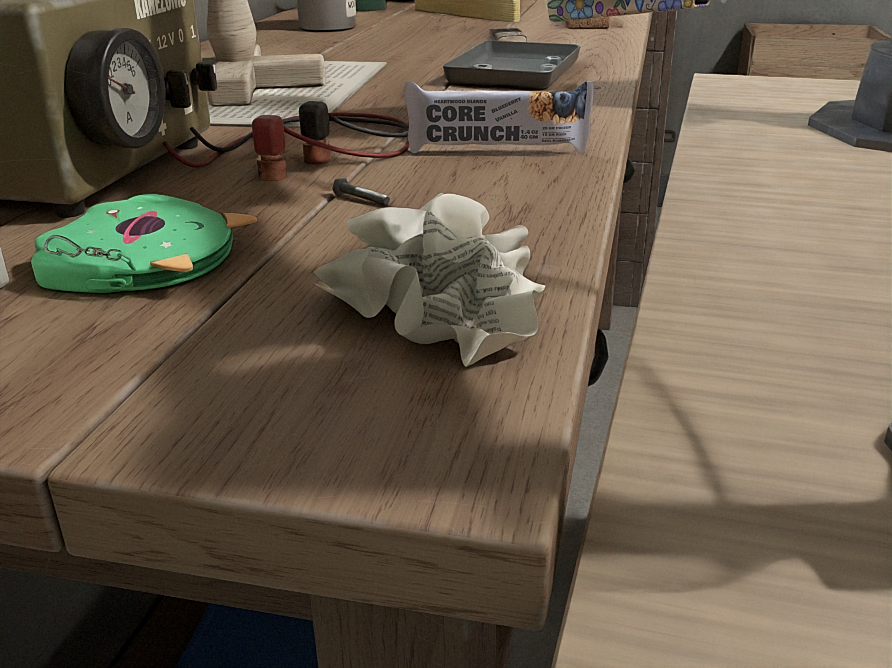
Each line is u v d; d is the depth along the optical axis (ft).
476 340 1.466
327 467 1.221
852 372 1.591
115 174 2.204
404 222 1.740
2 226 2.077
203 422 1.325
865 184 2.517
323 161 2.480
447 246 1.585
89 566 1.852
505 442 1.268
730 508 1.260
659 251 2.101
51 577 3.568
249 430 1.304
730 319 1.783
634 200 7.678
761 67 8.696
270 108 3.023
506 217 2.083
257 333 1.577
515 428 1.300
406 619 1.369
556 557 1.220
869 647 1.034
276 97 3.168
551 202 2.171
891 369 1.599
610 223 2.061
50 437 1.295
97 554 1.262
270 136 2.293
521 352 1.503
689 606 1.095
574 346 1.519
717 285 1.928
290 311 1.654
